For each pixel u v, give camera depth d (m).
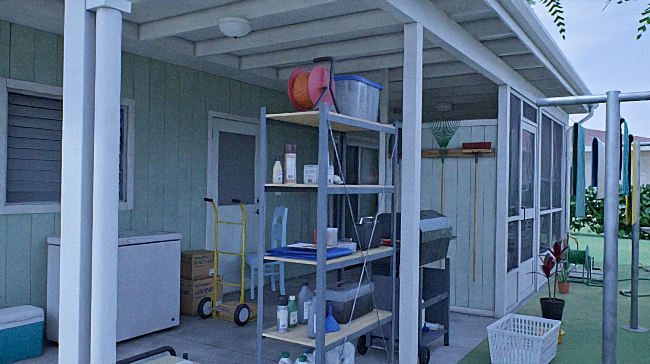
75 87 1.393
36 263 4.245
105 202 1.361
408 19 3.206
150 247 4.383
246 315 4.821
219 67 5.517
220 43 4.880
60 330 1.418
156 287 4.441
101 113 1.361
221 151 6.050
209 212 5.854
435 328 4.263
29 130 4.259
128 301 4.208
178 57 5.101
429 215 4.143
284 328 2.780
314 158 7.638
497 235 5.220
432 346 4.280
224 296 6.020
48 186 4.380
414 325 3.272
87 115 1.389
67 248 1.405
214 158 5.933
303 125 3.094
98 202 1.360
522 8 3.818
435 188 5.604
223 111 6.036
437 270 4.364
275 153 6.863
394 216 3.241
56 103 4.440
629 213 4.206
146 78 5.129
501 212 5.202
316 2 3.538
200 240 5.759
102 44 1.361
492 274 5.275
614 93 2.398
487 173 5.313
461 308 5.429
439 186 5.581
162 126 5.300
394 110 8.860
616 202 2.396
